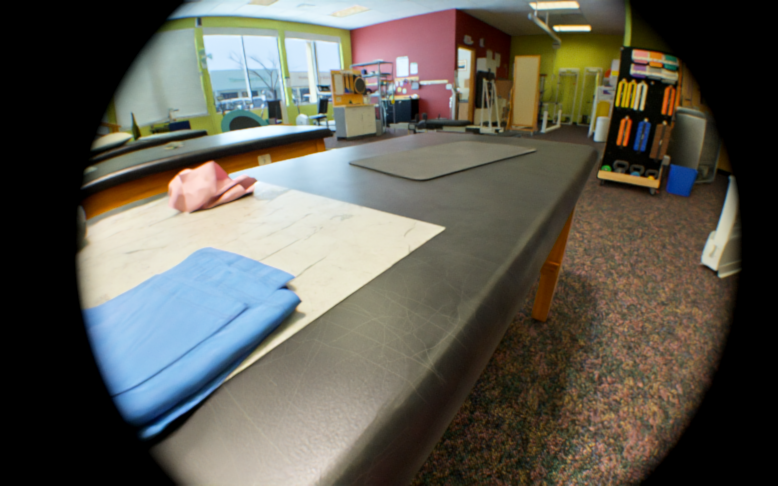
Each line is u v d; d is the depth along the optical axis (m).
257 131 1.759
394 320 0.216
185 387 0.145
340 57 9.464
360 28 9.053
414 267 0.281
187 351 0.166
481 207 0.424
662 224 2.191
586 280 1.540
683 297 1.356
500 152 0.796
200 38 5.941
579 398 0.924
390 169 0.636
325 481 0.122
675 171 2.840
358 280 0.261
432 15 7.588
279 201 0.469
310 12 7.014
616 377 0.983
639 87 2.600
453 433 0.849
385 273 0.272
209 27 6.000
